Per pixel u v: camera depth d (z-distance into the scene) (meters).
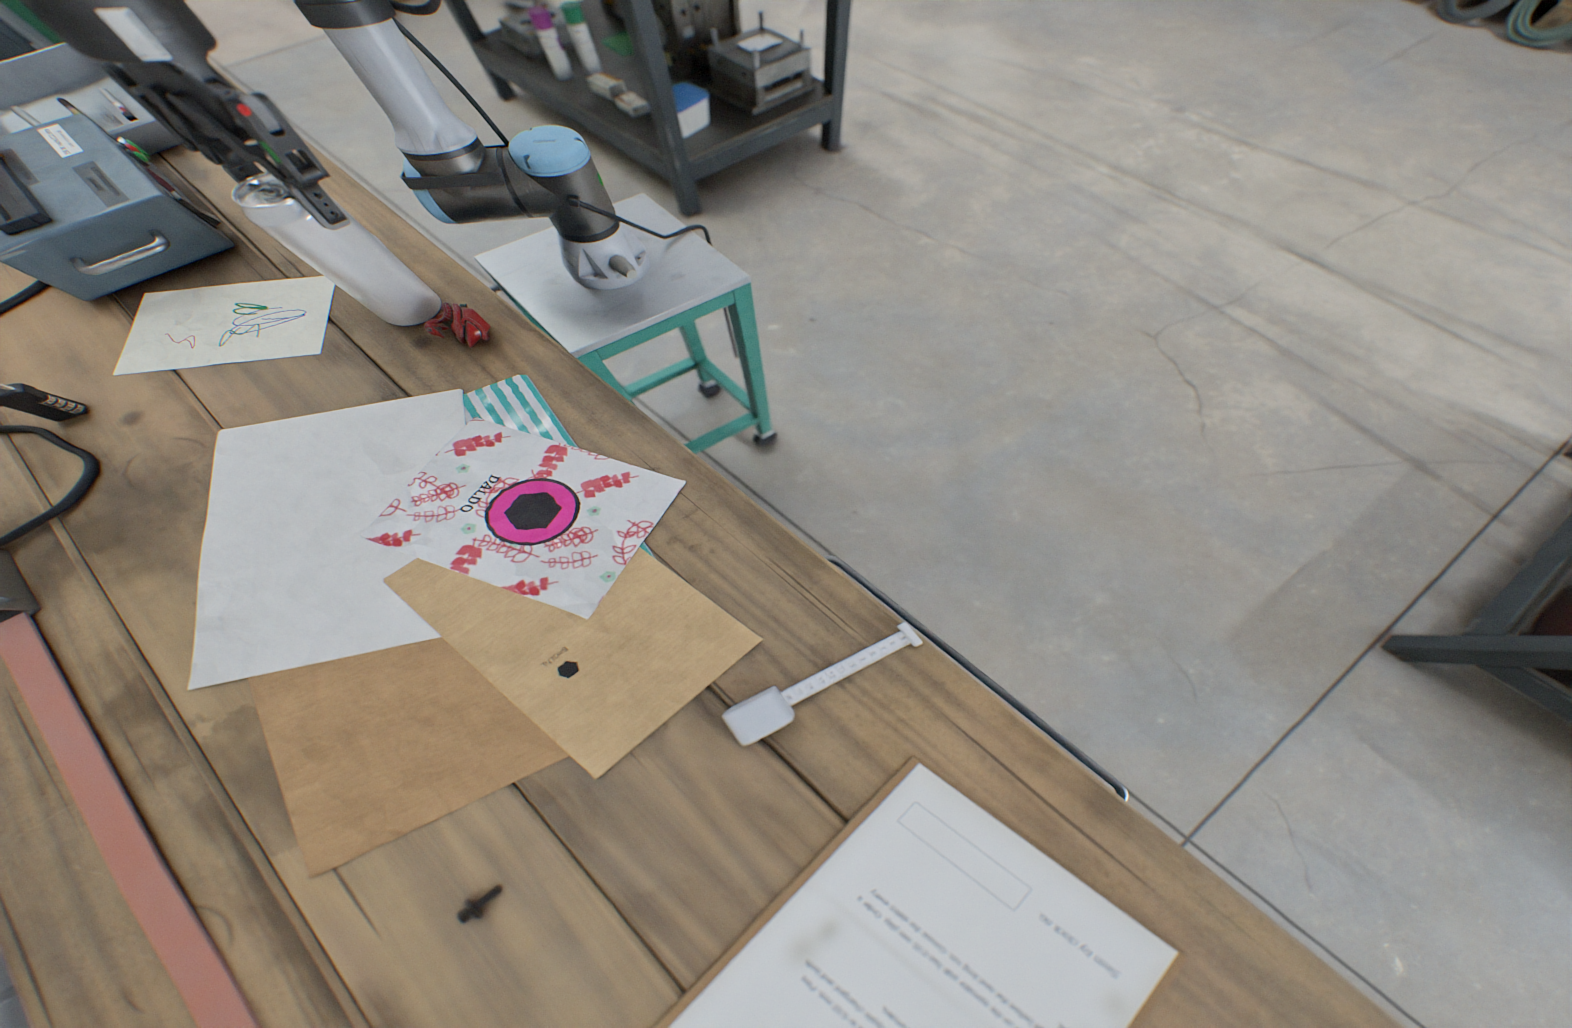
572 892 0.335
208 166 0.640
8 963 0.323
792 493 1.369
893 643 0.397
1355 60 2.154
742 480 1.386
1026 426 1.446
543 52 1.818
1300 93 2.065
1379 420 1.443
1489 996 0.943
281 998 0.315
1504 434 1.421
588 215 0.643
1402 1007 0.938
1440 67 2.128
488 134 2.008
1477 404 1.461
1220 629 1.215
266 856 0.348
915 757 0.365
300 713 0.379
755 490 1.374
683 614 0.405
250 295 0.549
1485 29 2.240
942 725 0.374
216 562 0.425
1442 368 1.513
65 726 0.374
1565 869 1.020
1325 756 1.104
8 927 0.331
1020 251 1.723
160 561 0.430
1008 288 1.657
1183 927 0.325
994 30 2.274
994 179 1.872
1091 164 1.900
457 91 2.127
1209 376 1.509
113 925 0.331
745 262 1.715
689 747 0.369
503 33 1.898
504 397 0.493
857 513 1.344
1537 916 0.990
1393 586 1.252
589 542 0.429
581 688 0.383
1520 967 0.959
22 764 0.369
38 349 0.524
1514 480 1.364
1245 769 1.096
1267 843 1.042
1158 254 1.711
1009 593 1.254
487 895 0.330
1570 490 1.351
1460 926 0.985
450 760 0.366
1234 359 1.533
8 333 0.533
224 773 0.366
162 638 0.405
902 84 2.116
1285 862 1.029
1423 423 1.438
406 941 0.326
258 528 0.438
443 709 0.379
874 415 1.466
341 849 0.345
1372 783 1.083
